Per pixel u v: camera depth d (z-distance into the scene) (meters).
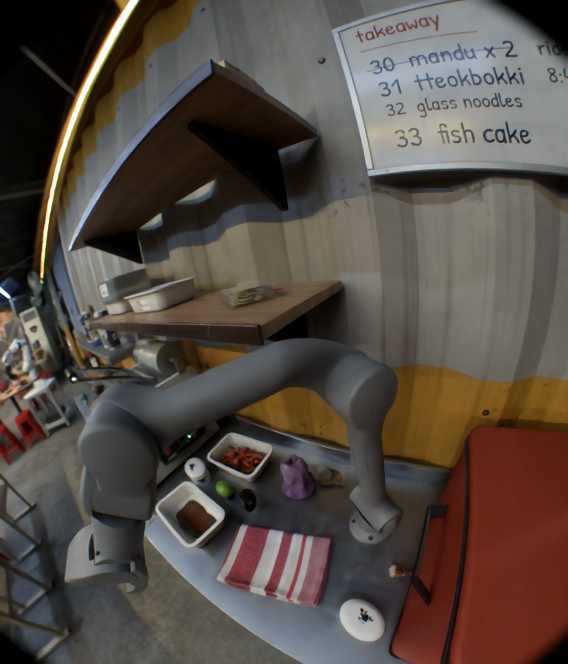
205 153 0.310
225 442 0.736
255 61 0.295
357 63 0.203
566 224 0.189
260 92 0.181
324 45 0.209
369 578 0.318
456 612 0.093
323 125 0.306
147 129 0.189
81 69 0.421
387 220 0.350
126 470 0.131
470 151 0.206
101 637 0.421
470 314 0.345
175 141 0.241
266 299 0.357
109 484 0.133
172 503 0.529
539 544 0.102
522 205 0.208
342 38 0.181
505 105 0.137
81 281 1.457
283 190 0.390
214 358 0.778
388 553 0.359
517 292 0.268
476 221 0.273
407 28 0.131
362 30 0.160
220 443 0.717
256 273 0.531
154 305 0.472
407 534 0.387
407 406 0.507
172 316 0.381
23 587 0.477
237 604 0.295
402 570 0.302
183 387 0.166
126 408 0.144
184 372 0.699
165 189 0.423
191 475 0.598
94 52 0.364
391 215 0.346
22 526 0.895
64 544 0.890
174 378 0.668
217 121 0.220
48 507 1.152
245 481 0.621
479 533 0.146
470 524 0.163
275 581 0.337
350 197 0.355
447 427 0.455
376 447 0.266
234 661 0.453
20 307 3.979
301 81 0.277
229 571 0.360
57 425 2.204
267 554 0.400
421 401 0.486
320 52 0.221
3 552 0.549
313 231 0.453
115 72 0.415
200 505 0.544
